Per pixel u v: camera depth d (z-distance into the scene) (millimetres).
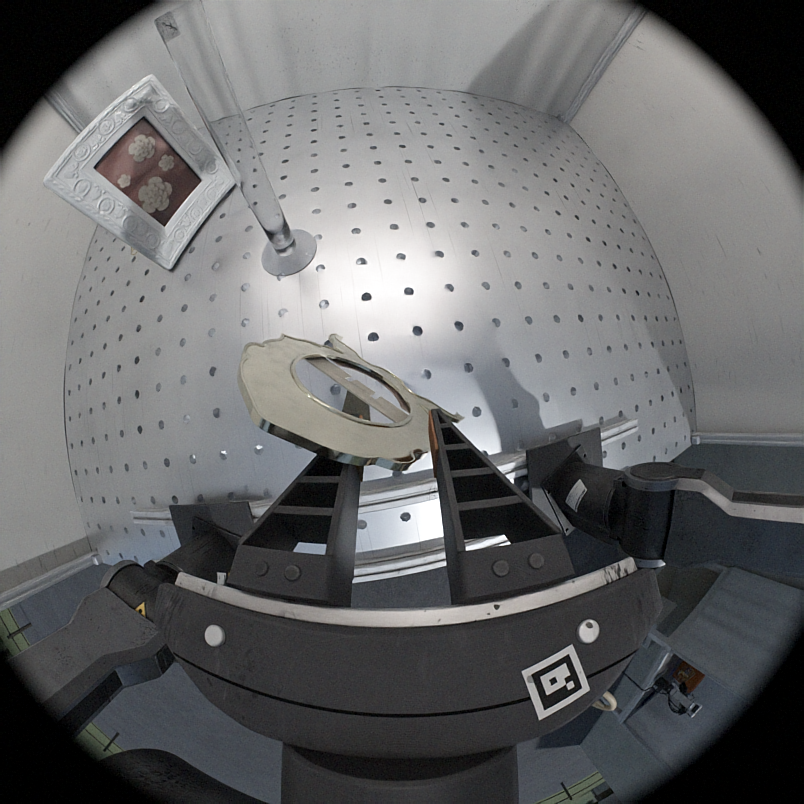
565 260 314
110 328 252
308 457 271
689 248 252
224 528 233
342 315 283
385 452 90
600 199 341
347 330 282
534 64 206
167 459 261
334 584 53
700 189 152
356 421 99
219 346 269
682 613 875
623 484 169
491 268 301
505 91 319
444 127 319
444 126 320
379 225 293
